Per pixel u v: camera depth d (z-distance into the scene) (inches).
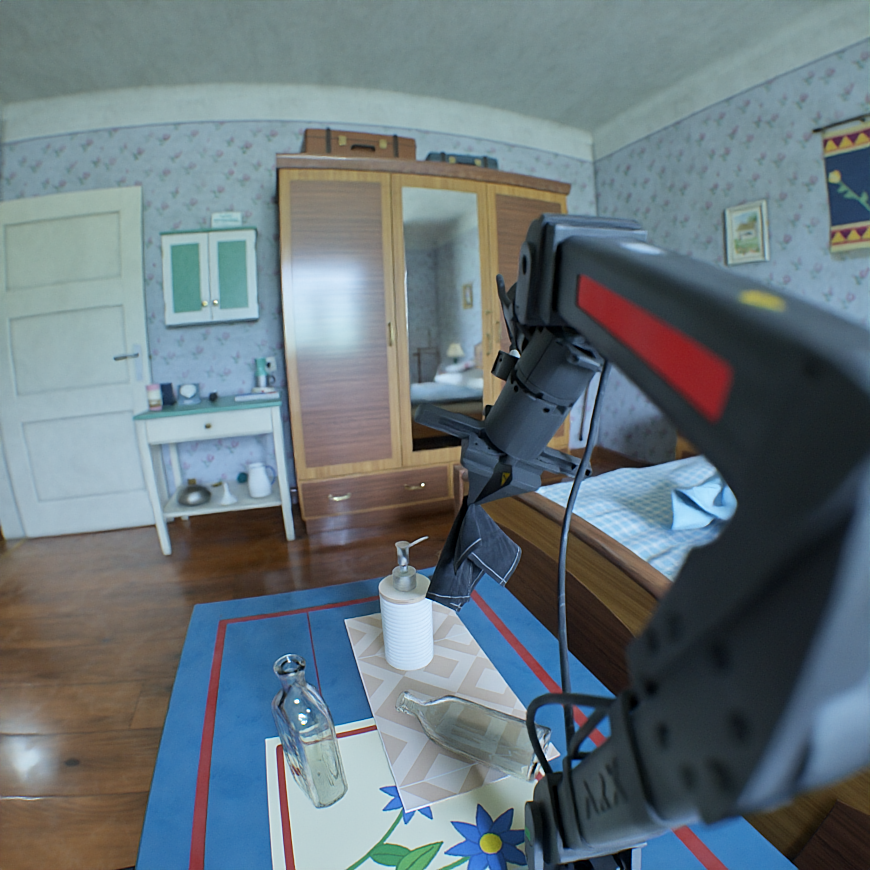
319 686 20.53
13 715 33.72
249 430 79.56
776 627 2.40
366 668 21.81
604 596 26.31
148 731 36.19
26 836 21.42
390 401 87.86
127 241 79.44
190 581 68.49
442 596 16.18
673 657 3.55
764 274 74.59
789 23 51.07
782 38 54.67
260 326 97.53
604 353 7.01
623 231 8.49
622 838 5.55
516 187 88.17
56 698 37.93
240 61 73.44
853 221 54.07
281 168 72.35
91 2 45.80
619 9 58.97
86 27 51.03
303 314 79.00
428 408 14.07
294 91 87.77
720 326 3.87
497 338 93.15
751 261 76.39
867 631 1.97
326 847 11.72
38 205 69.75
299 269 77.14
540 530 33.68
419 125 99.92
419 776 14.91
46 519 81.63
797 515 2.21
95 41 55.36
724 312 3.83
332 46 72.96
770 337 3.20
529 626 25.18
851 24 42.33
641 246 7.21
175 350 91.84
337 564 76.02
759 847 9.45
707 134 79.23
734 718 2.66
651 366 5.46
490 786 14.32
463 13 64.23
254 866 10.69
